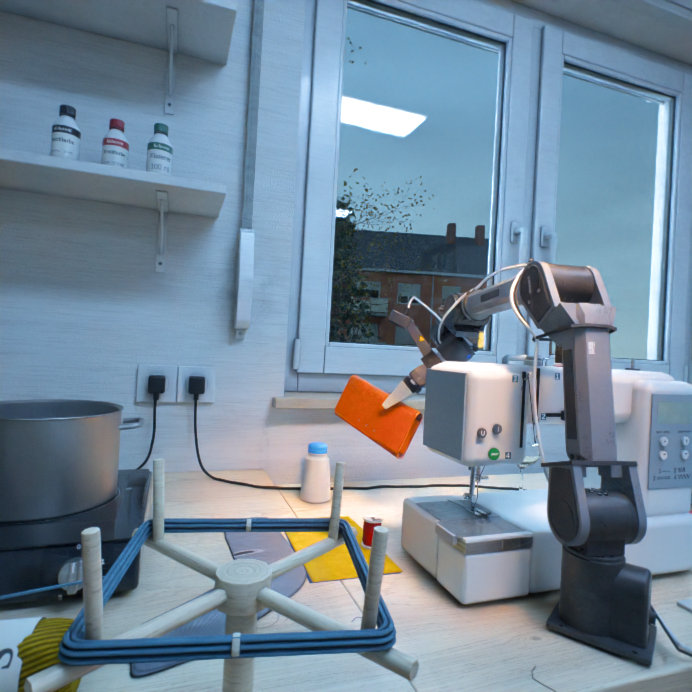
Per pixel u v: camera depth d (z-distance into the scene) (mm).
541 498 747
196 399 1084
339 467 469
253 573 370
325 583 614
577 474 523
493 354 1512
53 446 608
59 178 893
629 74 1687
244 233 1103
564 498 533
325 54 1312
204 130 1111
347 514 872
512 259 1527
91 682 417
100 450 660
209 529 459
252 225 1150
